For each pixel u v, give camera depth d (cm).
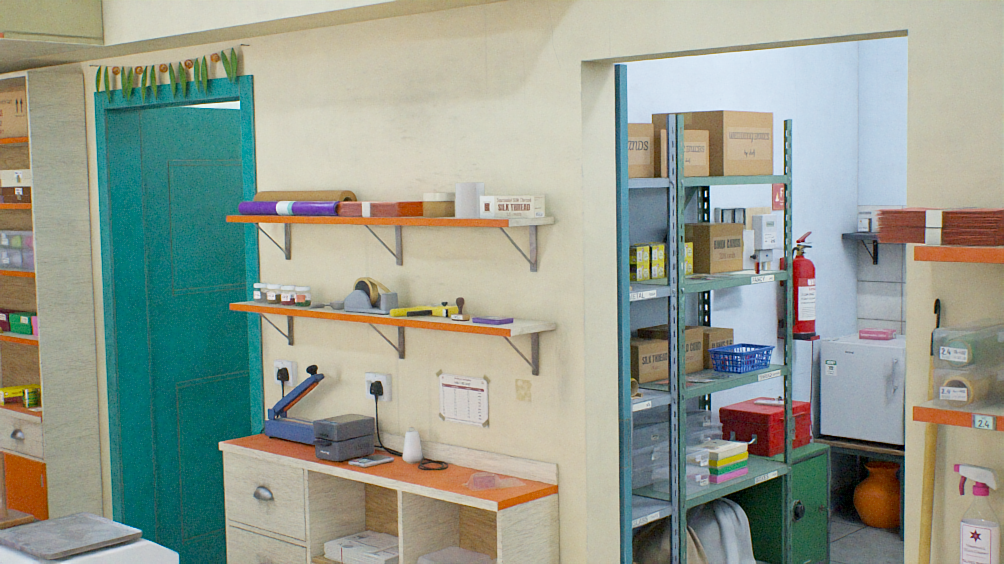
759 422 555.5
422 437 405.5
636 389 467.6
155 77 487.1
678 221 471.6
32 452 530.4
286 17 396.7
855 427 626.1
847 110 660.1
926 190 286.9
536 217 353.7
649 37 335.0
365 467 392.1
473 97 379.6
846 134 660.4
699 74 559.9
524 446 375.9
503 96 371.4
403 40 398.1
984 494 275.2
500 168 374.3
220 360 572.5
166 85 486.3
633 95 525.5
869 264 670.5
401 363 409.7
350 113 417.6
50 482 525.1
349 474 390.0
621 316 370.0
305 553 410.1
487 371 383.9
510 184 372.1
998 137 275.2
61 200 523.5
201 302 562.8
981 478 275.3
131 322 531.4
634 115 526.5
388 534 415.1
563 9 353.9
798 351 633.4
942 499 289.7
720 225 528.8
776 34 309.7
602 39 345.5
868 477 644.7
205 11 425.3
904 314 659.4
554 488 366.2
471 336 387.4
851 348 624.5
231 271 575.7
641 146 463.9
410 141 399.3
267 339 456.9
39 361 521.0
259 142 451.6
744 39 315.8
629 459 375.1
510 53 368.4
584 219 355.3
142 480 538.4
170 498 553.3
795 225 626.1
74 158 527.0
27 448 533.2
